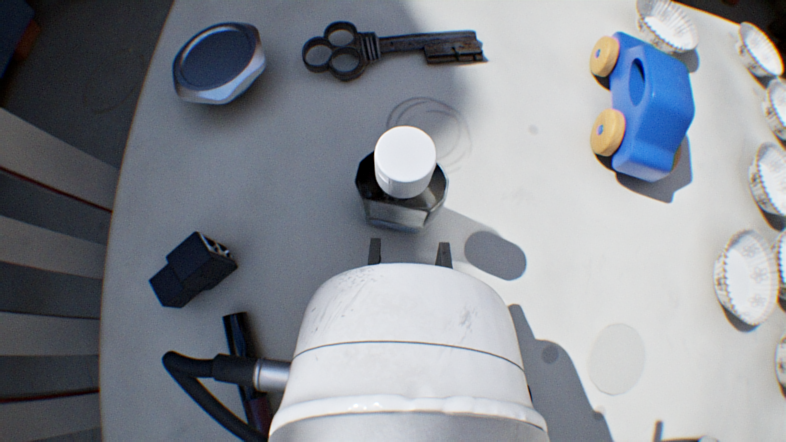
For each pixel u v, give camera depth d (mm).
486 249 213
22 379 762
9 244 180
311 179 222
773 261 193
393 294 103
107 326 192
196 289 187
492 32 259
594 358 195
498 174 226
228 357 104
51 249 218
